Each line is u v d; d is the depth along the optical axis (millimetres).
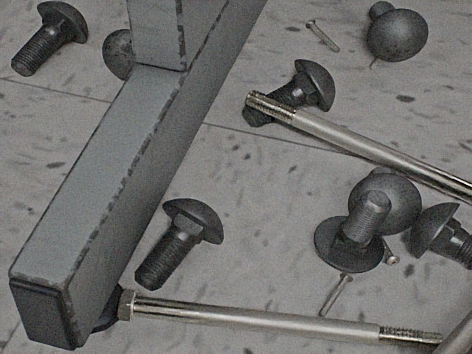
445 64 562
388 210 445
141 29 456
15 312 464
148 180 458
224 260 480
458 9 592
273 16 590
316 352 448
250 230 491
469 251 461
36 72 564
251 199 503
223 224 494
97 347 451
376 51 553
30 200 505
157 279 461
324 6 595
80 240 411
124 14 594
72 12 556
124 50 538
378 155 499
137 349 450
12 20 592
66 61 569
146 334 455
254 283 471
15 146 529
